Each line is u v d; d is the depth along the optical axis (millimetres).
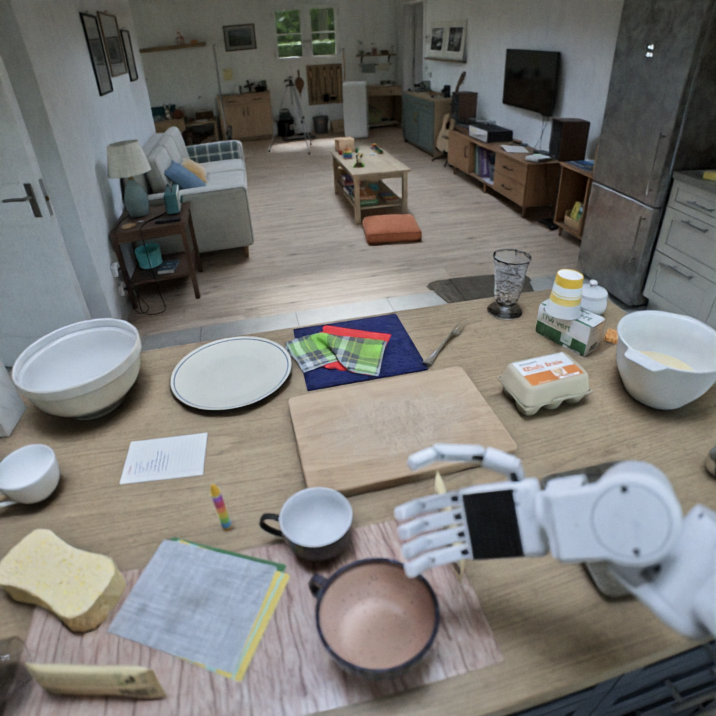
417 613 583
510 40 4744
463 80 5968
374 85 8250
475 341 1123
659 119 2412
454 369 1002
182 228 3046
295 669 553
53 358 1000
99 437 903
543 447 841
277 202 5076
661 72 2330
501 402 945
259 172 6234
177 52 7388
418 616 580
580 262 3363
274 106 8232
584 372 898
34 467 803
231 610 614
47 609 613
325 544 628
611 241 2998
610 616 584
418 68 7940
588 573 637
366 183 4978
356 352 1081
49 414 964
